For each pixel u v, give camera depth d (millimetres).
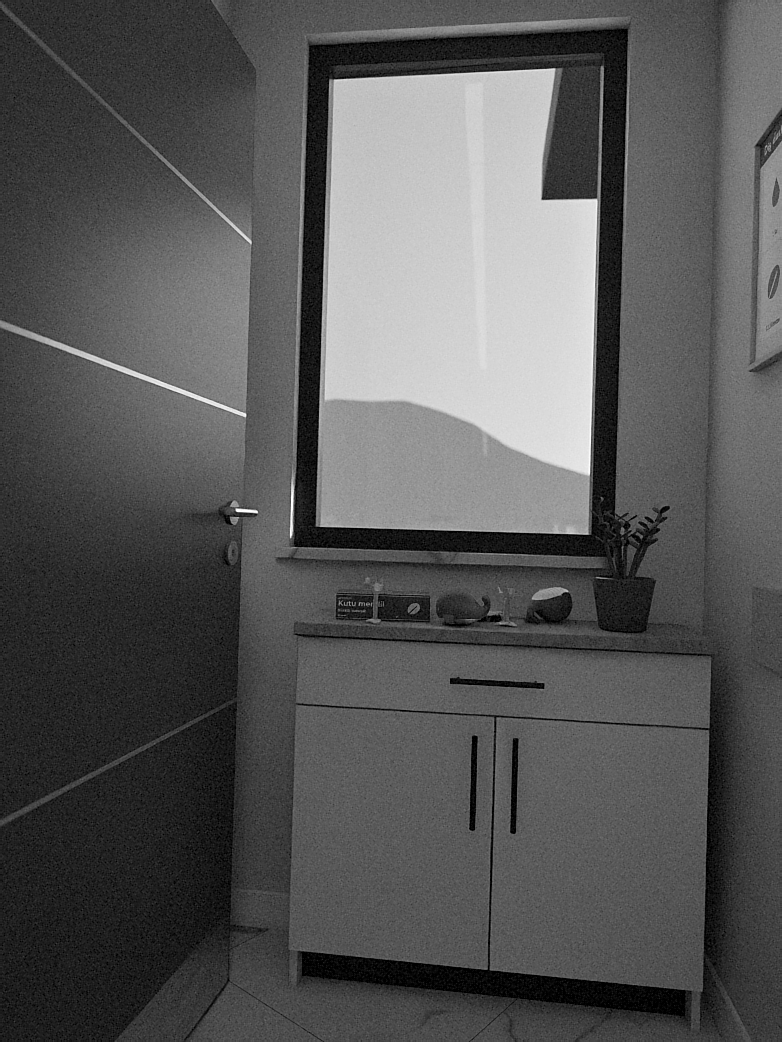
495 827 1578
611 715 1552
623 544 1618
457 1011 1584
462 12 1865
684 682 1534
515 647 1578
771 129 1391
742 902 1459
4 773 954
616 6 1819
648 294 1801
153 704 1307
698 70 1793
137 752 1259
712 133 1787
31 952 1013
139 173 1219
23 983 999
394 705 1608
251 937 1843
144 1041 1306
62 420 1047
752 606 1415
